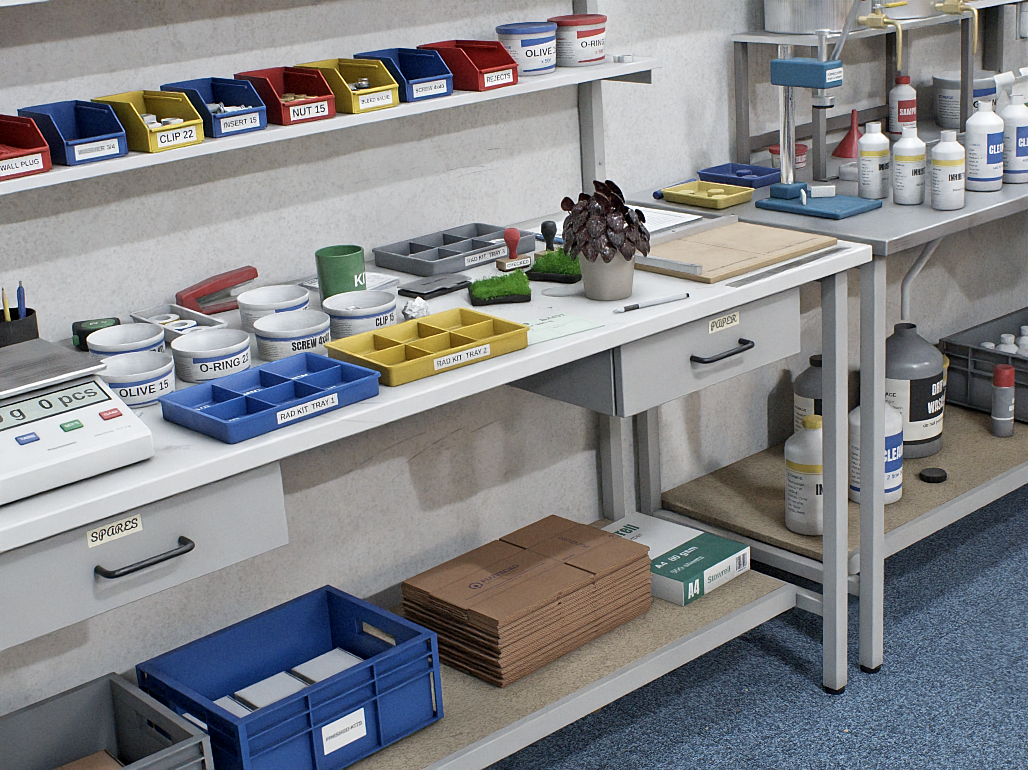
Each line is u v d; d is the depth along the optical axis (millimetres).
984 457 3766
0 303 2576
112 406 2091
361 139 2981
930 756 2953
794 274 2776
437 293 2753
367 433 3123
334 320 2538
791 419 3997
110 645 2833
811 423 3370
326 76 2719
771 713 3138
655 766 2985
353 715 2641
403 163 3056
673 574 3155
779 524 3479
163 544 2075
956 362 4074
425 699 2748
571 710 2823
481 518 3366
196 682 2749
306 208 2930
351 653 2904
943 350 4085
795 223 3105
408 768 2640
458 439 3282
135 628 2860
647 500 3632
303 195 2921
